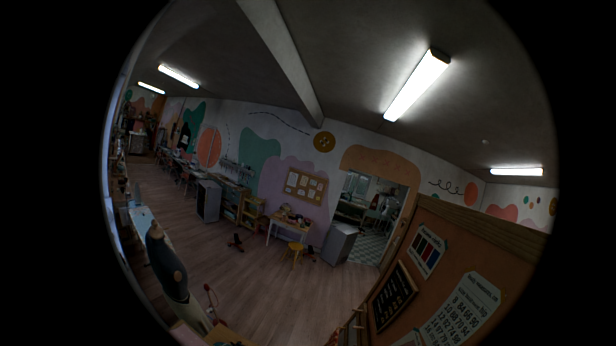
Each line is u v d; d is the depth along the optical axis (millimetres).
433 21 427
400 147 3236
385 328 414
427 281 402
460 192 3054
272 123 3505
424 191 3169
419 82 1034
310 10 659
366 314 658
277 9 633
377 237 5421
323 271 2681
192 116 3842
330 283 2340
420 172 3185
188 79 2130
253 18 526
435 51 644
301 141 3434
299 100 1914
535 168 601
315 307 1637
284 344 797
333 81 1734
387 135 3229
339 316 1522
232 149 3609
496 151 1314
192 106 3863
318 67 1487
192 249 1603
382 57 1022
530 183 970
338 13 658
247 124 3573
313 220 3394
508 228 153
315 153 3403
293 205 3437
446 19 348
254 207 3531
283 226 2856
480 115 986
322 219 3376
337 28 823
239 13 428
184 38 684
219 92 3096
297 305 1585
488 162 1809
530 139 478
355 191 6790
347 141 3344
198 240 1912
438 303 269
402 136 2899
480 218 284
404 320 356
